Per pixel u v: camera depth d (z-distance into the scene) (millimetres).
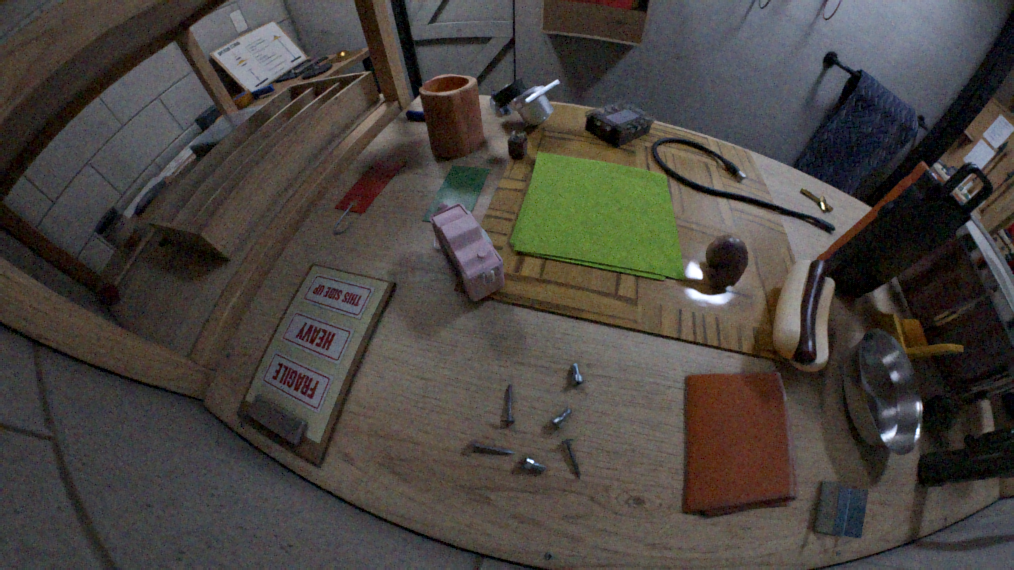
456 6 998
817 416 195
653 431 206
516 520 179
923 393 178
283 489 155
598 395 223
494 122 423
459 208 257
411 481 192
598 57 1034
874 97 537
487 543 170
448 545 173
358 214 329
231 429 207
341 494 184
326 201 346
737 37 738
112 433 73
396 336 251
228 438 183
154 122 588
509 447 205
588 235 293
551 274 276
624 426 210
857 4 357
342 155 389
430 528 175
